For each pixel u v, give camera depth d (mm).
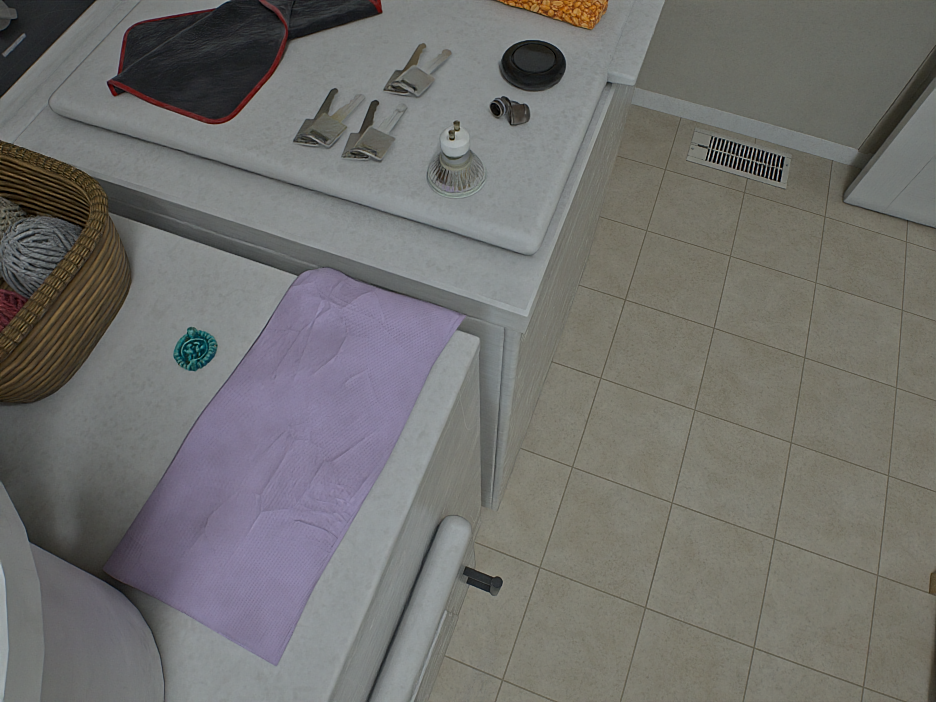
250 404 438
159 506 401
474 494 874
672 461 1341
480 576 646
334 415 435
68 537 401
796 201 1648
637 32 578
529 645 1186
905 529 1265
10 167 449
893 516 1278
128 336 467
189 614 377
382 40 571
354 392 442
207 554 394
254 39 562
